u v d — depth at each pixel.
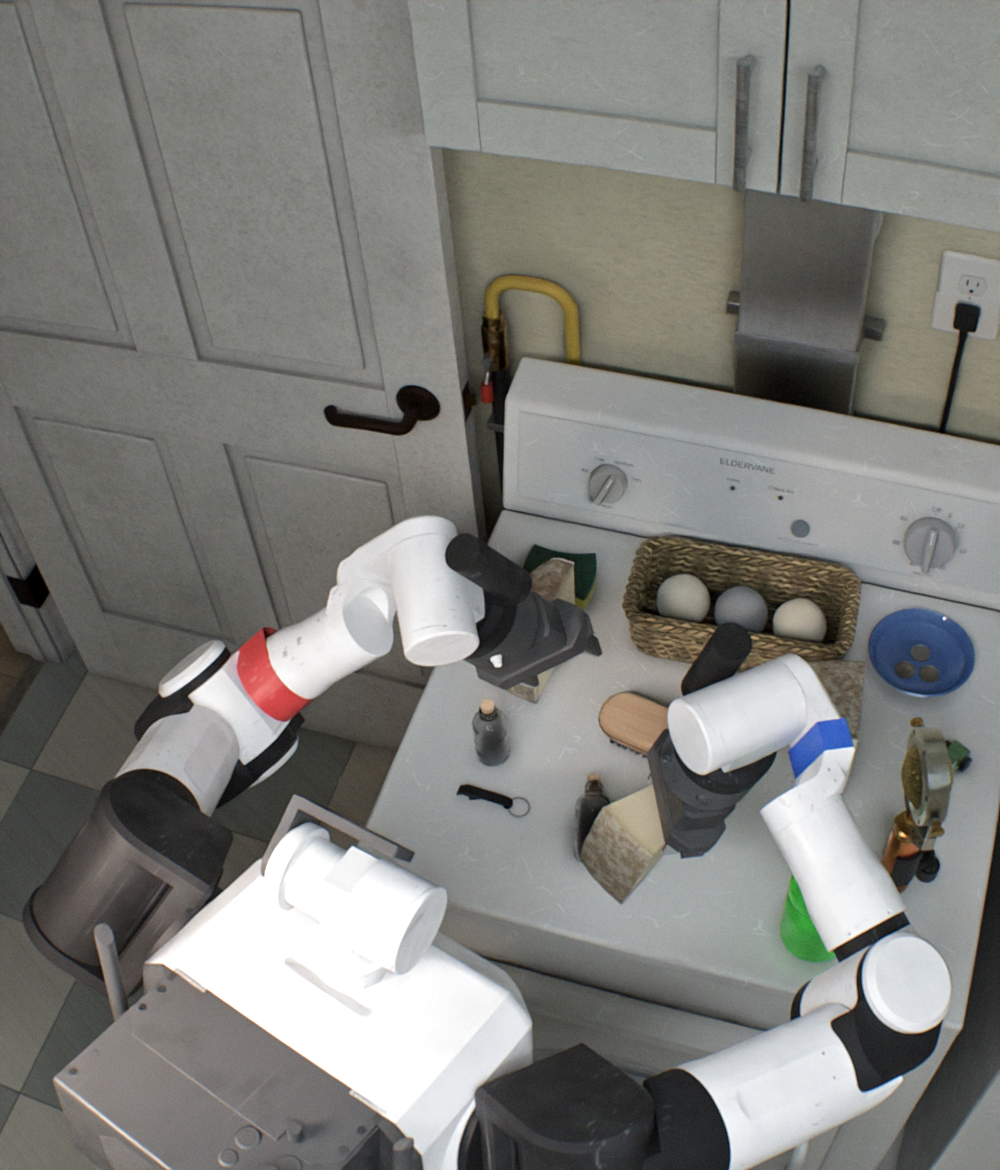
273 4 1.525
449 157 1.760
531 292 1.891
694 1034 1.520
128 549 2.490
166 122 1.703
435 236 1.710
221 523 2.328
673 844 1.303
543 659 1.383
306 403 2.027
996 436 1.797
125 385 2.131
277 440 2.114
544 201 1.765
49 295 2.029
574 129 1.296
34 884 2.605
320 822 2.648
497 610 1.277
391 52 1.519
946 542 1.645
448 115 1.331
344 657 1.287
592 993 1.563
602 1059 0.960
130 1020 0.958
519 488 1.842
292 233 1.785
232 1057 0.939
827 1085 0.965
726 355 1.859
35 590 2.752
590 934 1.479
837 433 1.687
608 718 1.598
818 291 1.634
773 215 1.574
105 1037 0.945
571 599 1.682
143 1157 0.886
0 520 2.605
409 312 1.823
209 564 2.434
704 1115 0.926
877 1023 0.991
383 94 1.568
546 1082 0.939
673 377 1.921
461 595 1.229
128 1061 0.932
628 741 1.583
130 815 1.072
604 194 1.725
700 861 1.522
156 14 1.576
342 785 2.696
